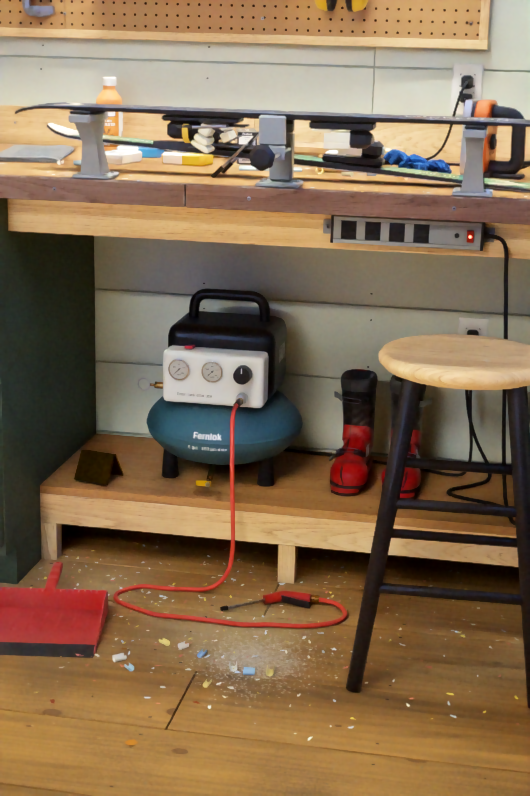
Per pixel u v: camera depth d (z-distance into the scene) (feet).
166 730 7.714
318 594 9.619
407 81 10.046
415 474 9.875
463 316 10.427
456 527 9.432
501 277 10.293
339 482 9.905
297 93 10.222
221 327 9.891
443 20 9.809
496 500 9.882
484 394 10.556
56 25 10.355
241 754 7.481
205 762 7.390
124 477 10.176
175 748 7.525
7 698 8.031
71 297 10.362
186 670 8.436
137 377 11.068
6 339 9.090
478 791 7.176
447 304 10.426
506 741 7.687
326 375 10.759
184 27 10.175
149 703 8.015
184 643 8.761
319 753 7.511
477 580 9.929
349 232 8.425
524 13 9.766
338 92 10.162
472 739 7.699
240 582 9.786
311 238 8.593
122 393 11.130
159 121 10.405
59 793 7.057
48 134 10.599
